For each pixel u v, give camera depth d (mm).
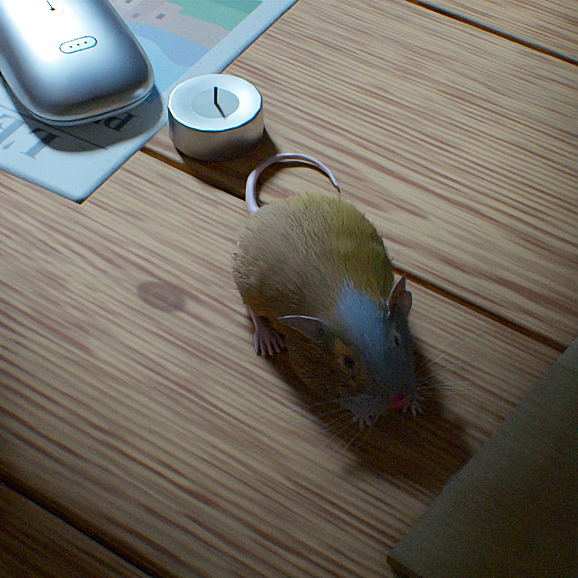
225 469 445
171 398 466
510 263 510
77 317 492
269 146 558
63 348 482
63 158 552
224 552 423
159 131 565
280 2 627
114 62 566
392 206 532
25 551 424
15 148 557
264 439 453
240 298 498
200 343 483
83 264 511
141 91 566
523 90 582
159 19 618
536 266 509
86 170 547
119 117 570
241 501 436
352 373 452
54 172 546
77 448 451
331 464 446
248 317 491
